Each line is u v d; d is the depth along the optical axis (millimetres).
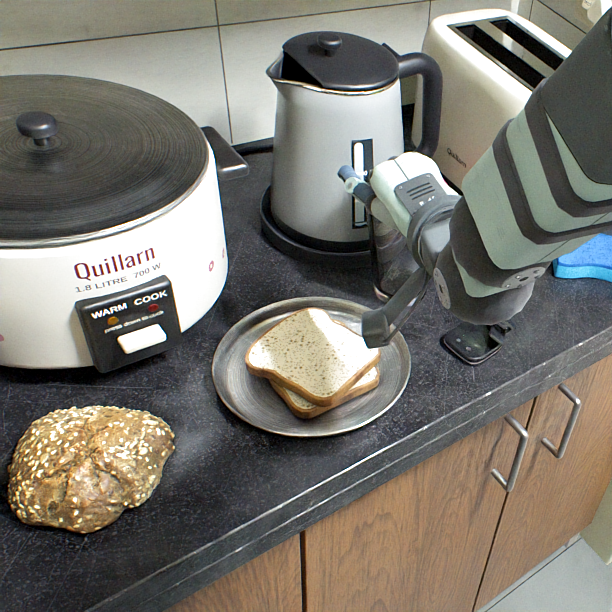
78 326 655
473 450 931
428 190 602
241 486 672
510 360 845
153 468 654
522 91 894
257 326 798
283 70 813
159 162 679
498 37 977
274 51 969
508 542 1266
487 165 401
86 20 808
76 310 643
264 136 1037
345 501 739
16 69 794
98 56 837
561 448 1038
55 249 601
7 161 637
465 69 929
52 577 589
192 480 666
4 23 763
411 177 613
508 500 1134
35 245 592
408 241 575
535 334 883
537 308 915
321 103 771
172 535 629
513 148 373
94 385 712
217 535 637
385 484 828
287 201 853
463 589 1258
